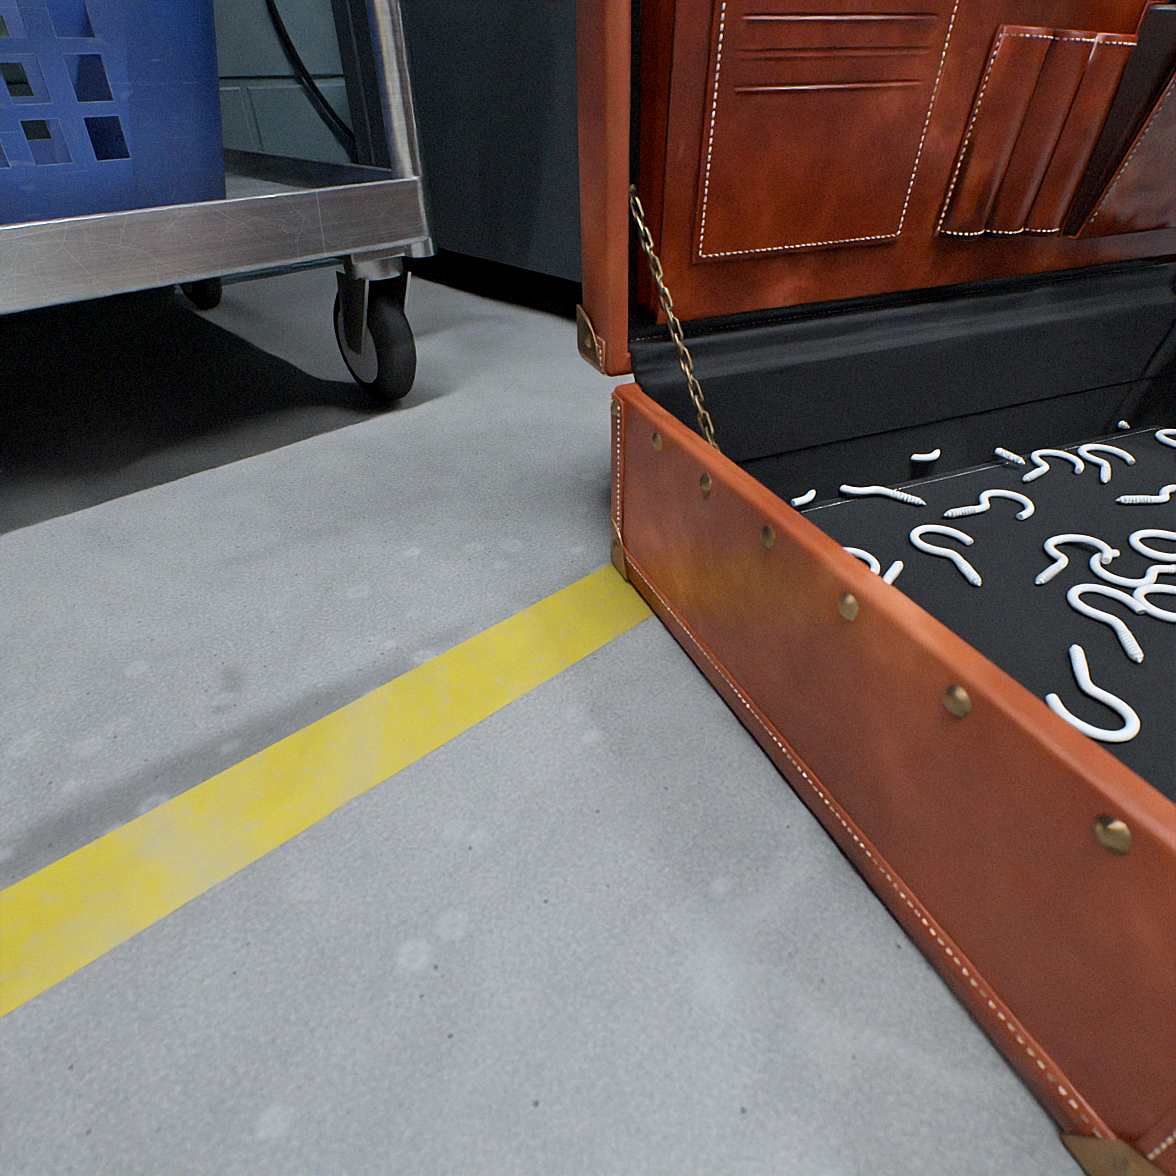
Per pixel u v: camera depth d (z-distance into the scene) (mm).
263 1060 214
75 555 440
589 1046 215
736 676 312
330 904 253
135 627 382
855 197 361
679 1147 195
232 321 849
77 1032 221
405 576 416
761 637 284
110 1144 198
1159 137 390
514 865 264
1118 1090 175
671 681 341
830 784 262
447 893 256
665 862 264
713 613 318
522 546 439
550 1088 207
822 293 390
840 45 315
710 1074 209
